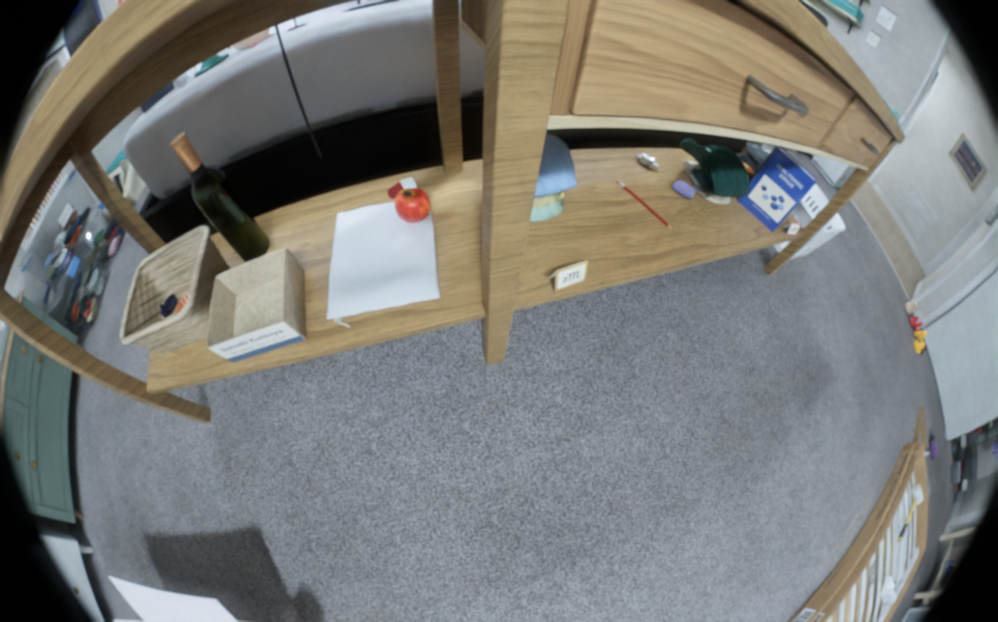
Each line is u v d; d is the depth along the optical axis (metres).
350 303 0.476
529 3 0.122
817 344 0.782
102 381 0.227
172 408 0.422
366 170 0.652
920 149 0.947
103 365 0.237
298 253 0.529
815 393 0.694
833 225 0.844
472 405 0.658
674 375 0.714
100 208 0.578
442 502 0.555
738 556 0.479
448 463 0.595
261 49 0.358
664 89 0.200
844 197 0.520
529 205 0.281
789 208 0.584
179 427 0.521
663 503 0.565
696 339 0.765
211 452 0.516
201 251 0.389
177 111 0.328
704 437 0.639
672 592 0.453
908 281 1.131
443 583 0.467
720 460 0.610
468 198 0.613
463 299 0.506
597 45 0.160
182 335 0.381
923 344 0.740
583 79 0.184
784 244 0.994
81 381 0.440
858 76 0.143
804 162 1.504
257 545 0.433
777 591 0.396
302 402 0.621
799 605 0.343
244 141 0.489
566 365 0.714
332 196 0.603
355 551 0.479
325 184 0.639
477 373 0.692
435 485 0.571
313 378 0.651
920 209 1.215
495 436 0.630
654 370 0.718
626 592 0.463
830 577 0.353
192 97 0.331
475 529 0.533
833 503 0.504
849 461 0.566
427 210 0.546
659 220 0.627
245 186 0.536
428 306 0.496
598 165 0.699
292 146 0.518
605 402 0.677
